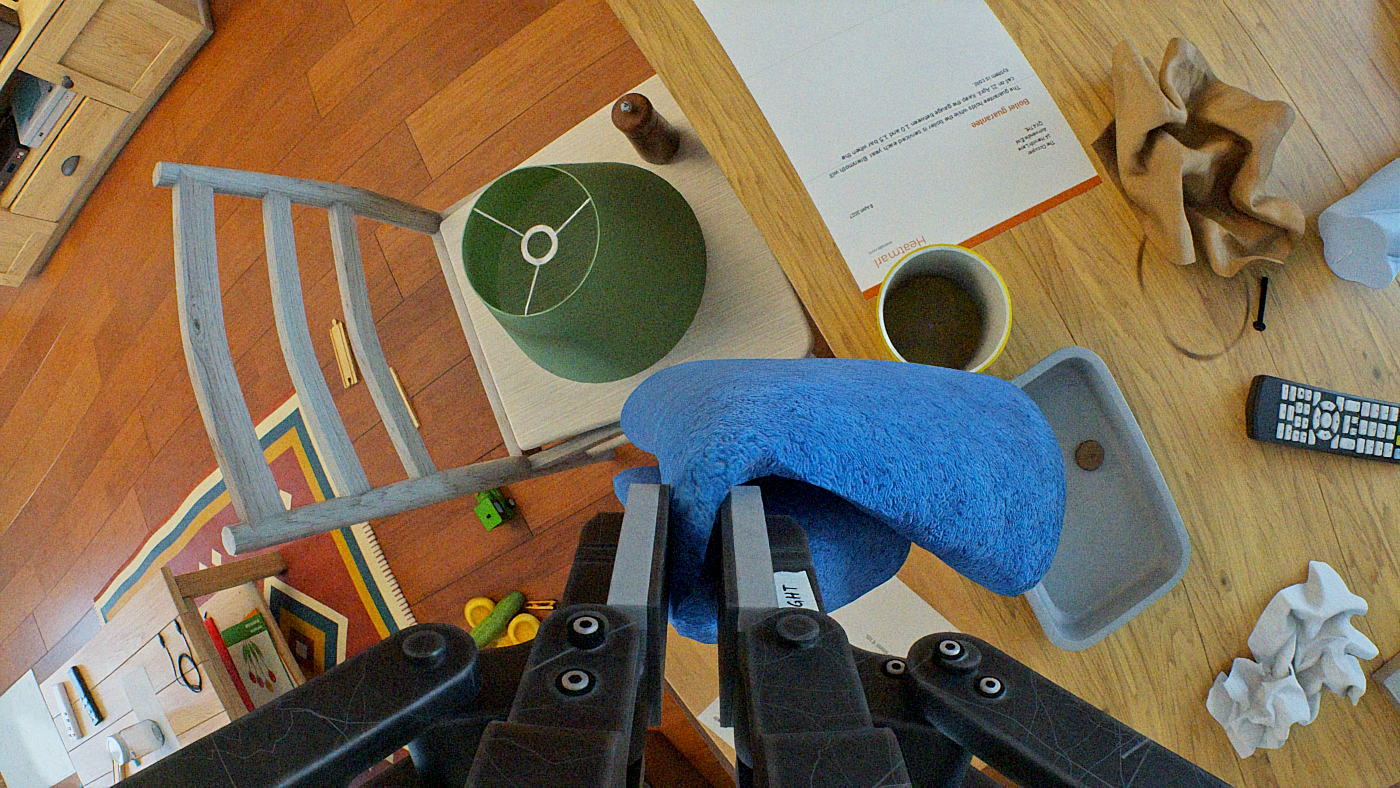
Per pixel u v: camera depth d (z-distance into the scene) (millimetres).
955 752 72
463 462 1416
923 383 184
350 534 1481
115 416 1748
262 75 1563
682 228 797
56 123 1478
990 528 160
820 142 506
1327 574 403
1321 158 404
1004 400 199
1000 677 71
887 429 147
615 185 721
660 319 792
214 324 562
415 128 1433
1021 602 481
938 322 484
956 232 486
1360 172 396
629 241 705
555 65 1353
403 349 1445
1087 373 452
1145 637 456
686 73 529
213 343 555
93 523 1815
